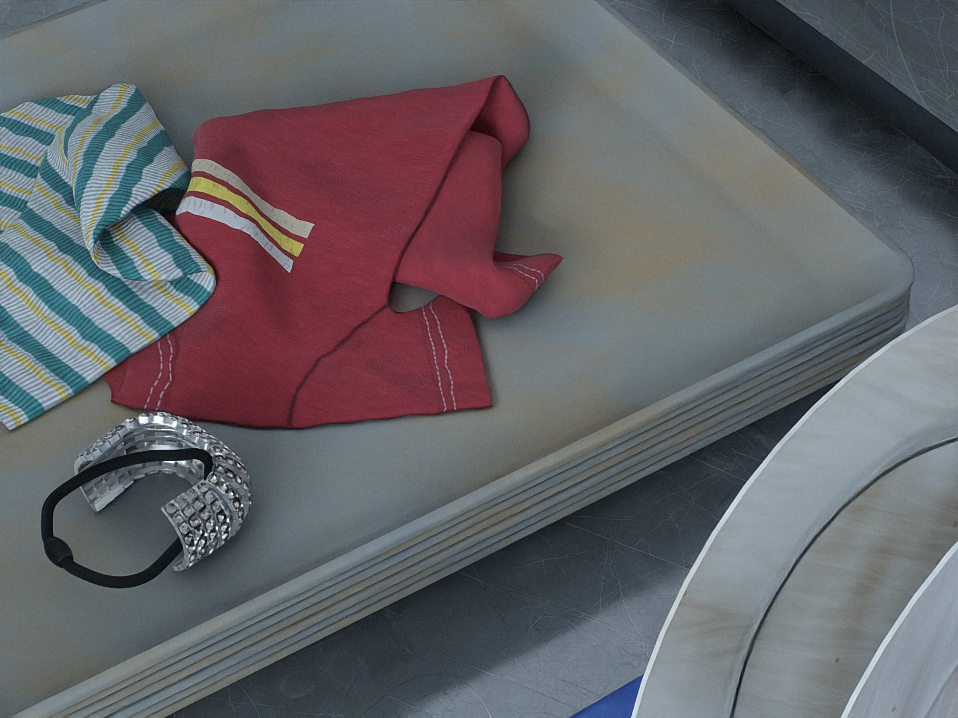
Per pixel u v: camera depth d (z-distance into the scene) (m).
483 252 0.954
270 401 0.921
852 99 1.111
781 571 0.646
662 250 0.988
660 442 0.910
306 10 1.107
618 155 1.032
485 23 1.100
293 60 1.080
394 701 0.862
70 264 0.963
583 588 0.900
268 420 0.915
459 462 0.903
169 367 0.930
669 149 1.035
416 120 1.015
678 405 0.899
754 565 0.635
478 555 0.883
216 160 0.979
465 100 1.017
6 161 1.024
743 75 1.124
